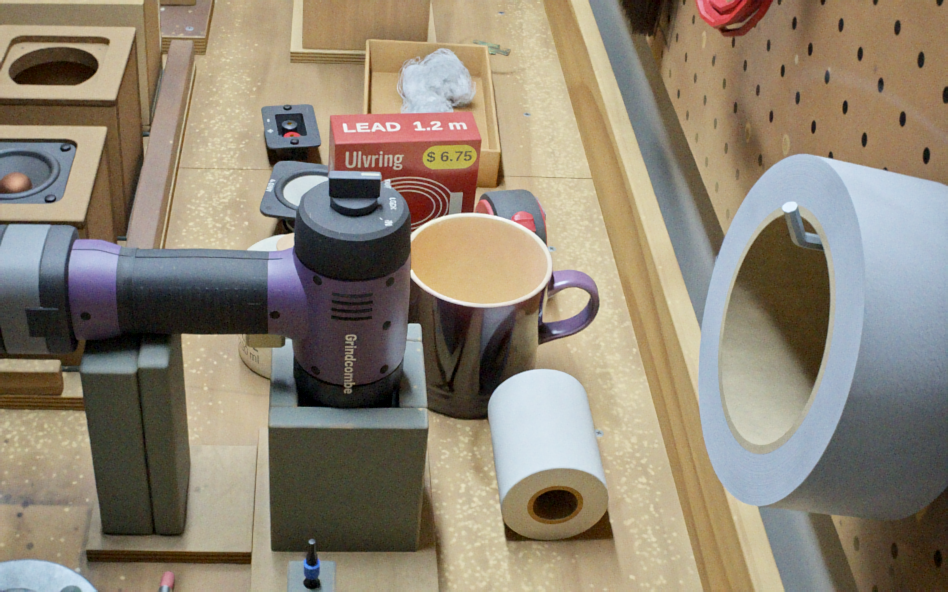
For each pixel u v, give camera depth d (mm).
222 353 828
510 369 783
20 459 740
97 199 768
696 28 754
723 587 672
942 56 447
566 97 1123
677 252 884
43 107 822
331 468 656
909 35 474
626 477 774
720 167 706
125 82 865
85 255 606
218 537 697
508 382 753
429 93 1008
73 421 768
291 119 1025
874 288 368
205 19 1143
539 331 791
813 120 571
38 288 592
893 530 481
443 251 818
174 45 1073
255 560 687
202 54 1129
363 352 625
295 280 613
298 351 640
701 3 633
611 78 1012
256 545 695
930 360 370
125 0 931
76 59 889
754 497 414
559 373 753
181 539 693
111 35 888
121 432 643
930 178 457
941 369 371
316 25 1113
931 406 373
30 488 724
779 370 460
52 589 664
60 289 594
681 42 786
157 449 652
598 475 702
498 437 734
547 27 1226
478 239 819
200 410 786
